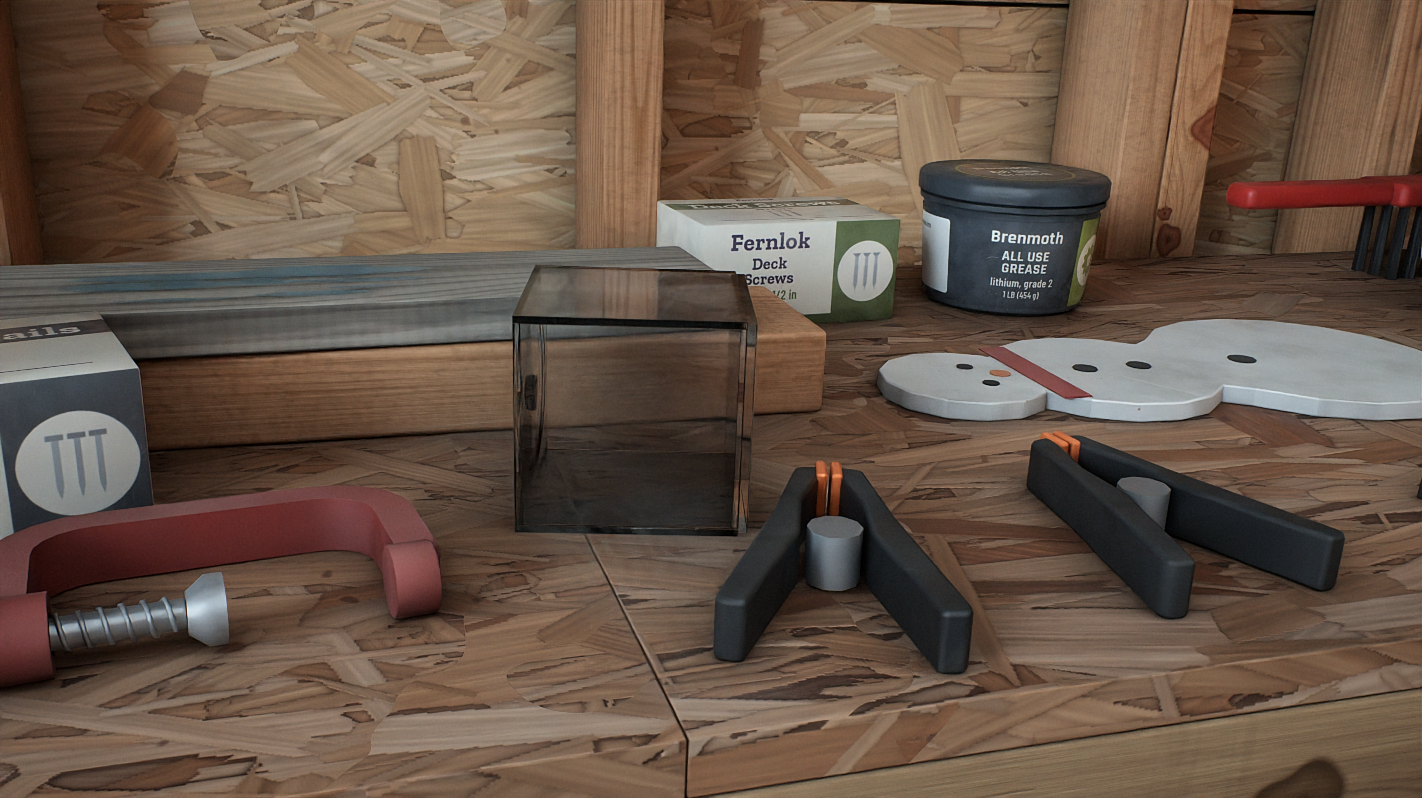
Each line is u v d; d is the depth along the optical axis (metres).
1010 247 0.731
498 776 0.310
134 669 0.345
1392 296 0.839
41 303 0.478
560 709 0.334
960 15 0.928
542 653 0.361
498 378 0.523
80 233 0.800
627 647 0.366
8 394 0.388
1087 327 0.733
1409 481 0.518
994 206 0.724
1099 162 0.923
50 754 0.308
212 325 0.482
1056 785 0.366
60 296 0.488
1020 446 0.539
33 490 0.399
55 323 0.449
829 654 0.366
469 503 0.459
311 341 0.496
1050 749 0.361
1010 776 0.359
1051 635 0.382
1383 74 0.953
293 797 0.296
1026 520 0.464
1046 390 0.586
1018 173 0.760
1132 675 0.362
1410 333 0.748
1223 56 0.900
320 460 0.493
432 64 0.830
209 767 0.305
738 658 0.358
